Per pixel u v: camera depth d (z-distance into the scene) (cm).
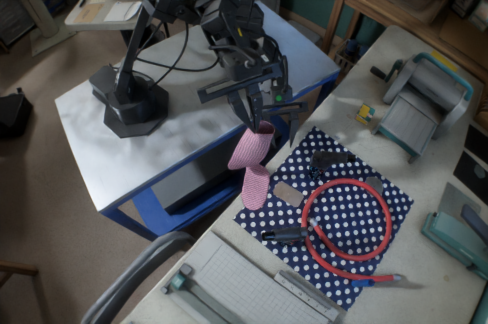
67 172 155.9
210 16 42.1
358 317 60.5
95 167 72.9
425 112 77.2
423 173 76.3
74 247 137.6
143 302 62.0
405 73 73.7
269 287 62.5
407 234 68.8
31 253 134.9
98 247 138.1
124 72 63.3
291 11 204.0
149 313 61.0
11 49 207.1
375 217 70.8
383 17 114.1
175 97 82.5
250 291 62.2
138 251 137.9
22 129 165.4
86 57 196.5
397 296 62.2
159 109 79.6
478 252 58.4
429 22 107.5
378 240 68.2
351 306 61.7
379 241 68.1
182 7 46.6
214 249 66.2
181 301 61.0
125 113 72.5
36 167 157.2
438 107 78.4
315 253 65.7
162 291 60.9
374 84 90.1
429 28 106.2
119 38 204.4
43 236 139.3
